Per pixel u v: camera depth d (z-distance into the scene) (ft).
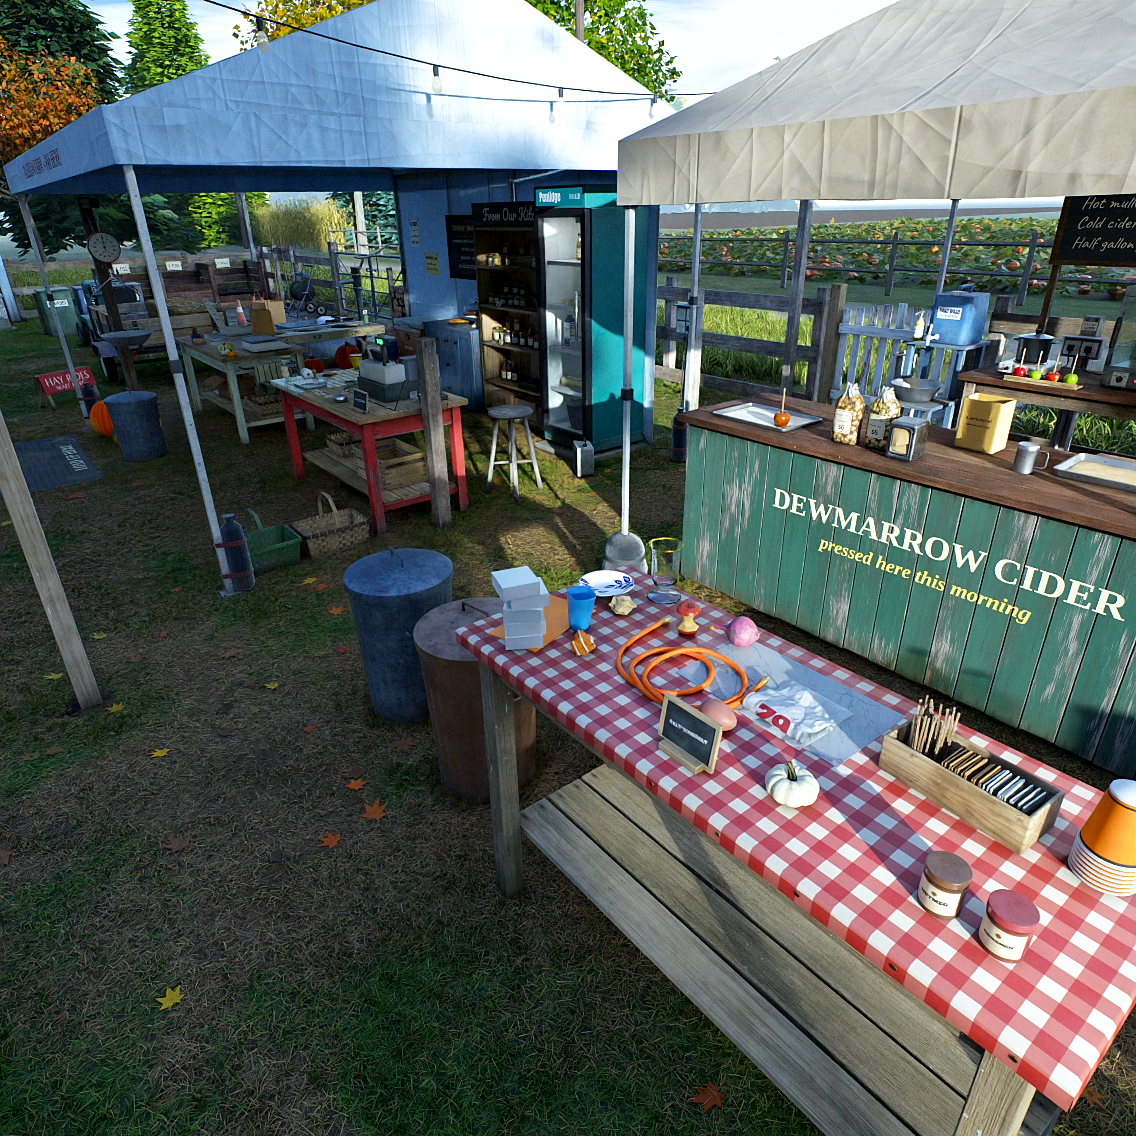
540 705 5.375
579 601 5.869
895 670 10.447
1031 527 8.501
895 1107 4.798
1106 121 6.299
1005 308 18.138
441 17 12.215
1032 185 6.847
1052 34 7.802
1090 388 13.615
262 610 12.679
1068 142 6.543
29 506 9.067
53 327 42.340
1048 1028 3.099
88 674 10.121
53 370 33.252
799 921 6.051
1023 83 7.038
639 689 5.267
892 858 3.916
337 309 48.431
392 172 27.170
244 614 12.572
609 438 19.895
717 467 11.972
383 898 7.292
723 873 6.500
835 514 10.492
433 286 27.405
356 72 11.706
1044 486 8.705
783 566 11.488
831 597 10.949
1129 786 3.616
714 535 12.453
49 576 9.446
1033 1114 4.742
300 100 11.356
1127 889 3.663
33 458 21.056
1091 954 3.397
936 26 8.955
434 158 12.902
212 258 54.952
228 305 53.390
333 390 16.683
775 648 5.784
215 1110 5.616
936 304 15.744
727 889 6.348
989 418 9.739
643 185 10.447
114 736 9.711
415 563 9.313
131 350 28.020
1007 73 7.420
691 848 6.760
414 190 26.563
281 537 14.857
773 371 27.627
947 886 3.485
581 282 17.837
